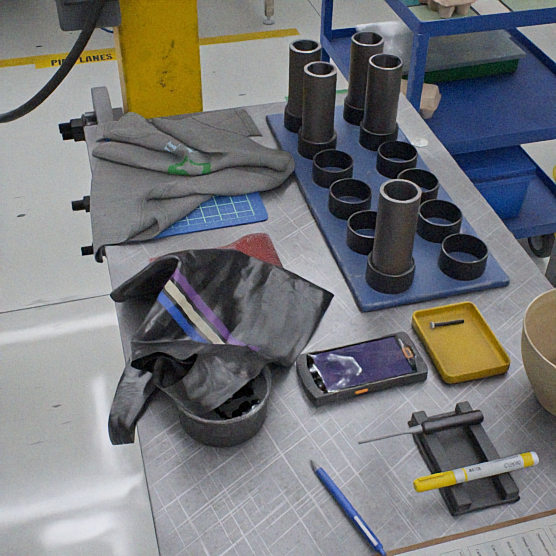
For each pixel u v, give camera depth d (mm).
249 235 1198
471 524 866
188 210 1255
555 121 2244
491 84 2398
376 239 1086
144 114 1618
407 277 1106
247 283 1114
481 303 1124
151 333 1005
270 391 1000
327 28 2557
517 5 2003
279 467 917
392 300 1109
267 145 1419
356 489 896
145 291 1069
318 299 1106
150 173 1341
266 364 944
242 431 923
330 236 1211
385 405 986
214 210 1271
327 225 1231
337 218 1245
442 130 2200
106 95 1662
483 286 1138
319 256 1195
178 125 1434
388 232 1059
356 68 1388
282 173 1348
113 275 1157
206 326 1038
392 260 1086
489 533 854
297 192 1315
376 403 988
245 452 931
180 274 1015
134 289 1056
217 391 891
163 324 1010
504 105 2306
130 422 959
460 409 958
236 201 1290
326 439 947
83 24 1332
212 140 1418
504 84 2399
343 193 1284
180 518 866
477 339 1066
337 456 929
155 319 1005
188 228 1236
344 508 868
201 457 925
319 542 847
